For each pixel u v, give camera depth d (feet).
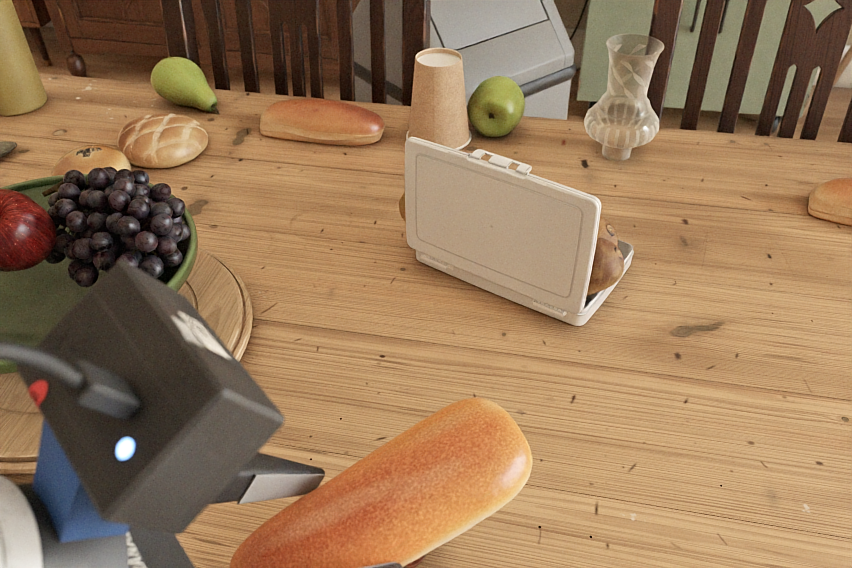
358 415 2.188
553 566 1.824
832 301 2.551
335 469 2.044
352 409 2.205
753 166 3.215
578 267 2.274
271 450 2.095
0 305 2.289
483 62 4.649
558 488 1.992
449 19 4.572
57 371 0.605
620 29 7.860
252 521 1.925
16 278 2.362
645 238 2.832
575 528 1.902
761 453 2.075
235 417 0.675
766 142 3.369
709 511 1.937
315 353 2.382
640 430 2.138
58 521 0.725
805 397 2.228
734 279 2.644
